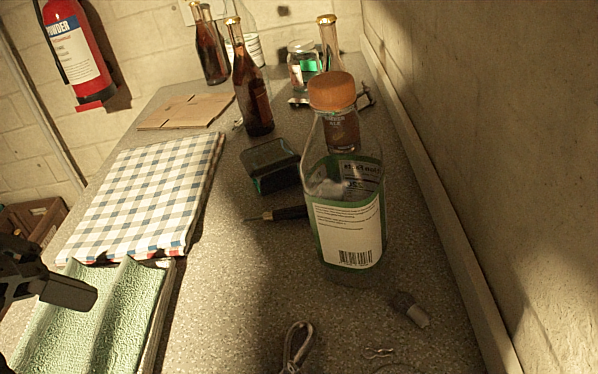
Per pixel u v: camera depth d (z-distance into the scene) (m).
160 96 1.046
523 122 0.238
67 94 1.115
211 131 0.805
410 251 0.457
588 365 0.181
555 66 0.188
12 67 0.986
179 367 0.376
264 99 0.711
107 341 0.364
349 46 1.066
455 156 0.406
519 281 0.274
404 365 0.343
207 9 0.978
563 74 0.181
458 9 0.317
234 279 0.466
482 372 0.321
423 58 0.472
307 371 0.355
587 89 0.163
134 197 0.632
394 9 0.591
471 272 0.357
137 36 1.022
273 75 1.016
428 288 0.409
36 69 1.056
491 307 0.322
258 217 0.540
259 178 0.570
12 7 0.935
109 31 1.006
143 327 0.390
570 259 0.198
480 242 0.359
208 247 0.519
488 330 0.311
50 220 1.278
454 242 0.398
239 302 0.436
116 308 0.396
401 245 0.467
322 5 0.994
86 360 0.333
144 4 0.968
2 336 0.432
